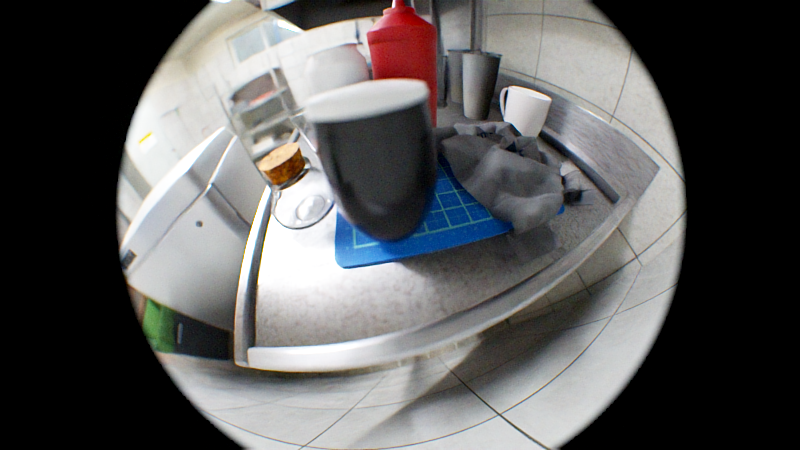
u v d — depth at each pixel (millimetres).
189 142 1301
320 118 73
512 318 740
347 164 87
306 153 333
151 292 198
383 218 115
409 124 81
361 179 92
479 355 433
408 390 308
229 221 414
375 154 83
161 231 225
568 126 292
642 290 95
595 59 138
